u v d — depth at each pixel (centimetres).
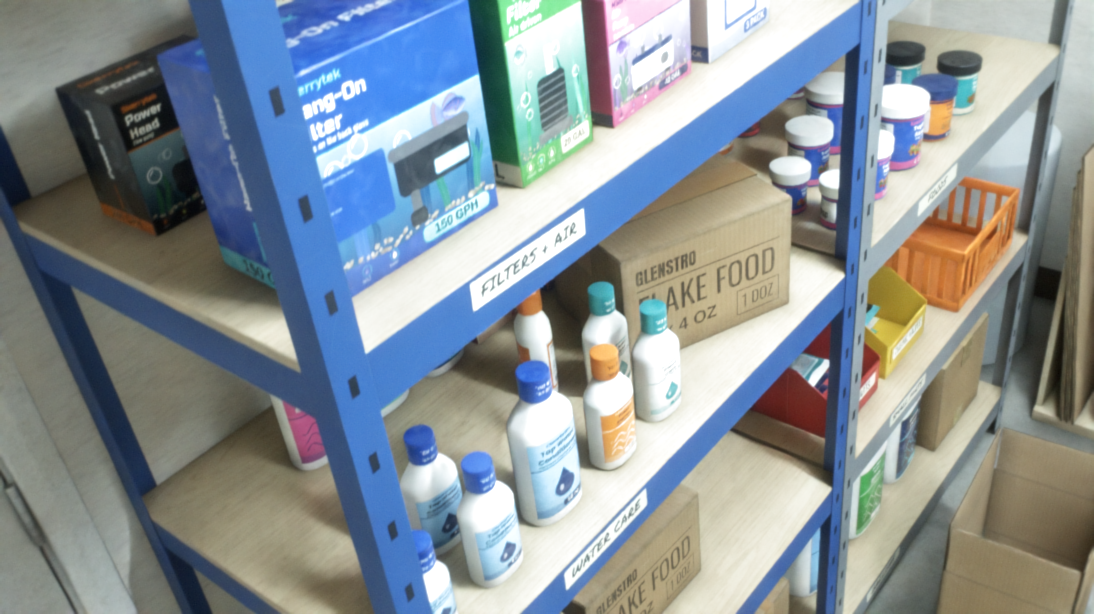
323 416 80.5
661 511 151.3
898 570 229.1
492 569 109.1
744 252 137.5
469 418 133.6
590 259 135.8
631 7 102.2
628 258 128.9
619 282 130.3
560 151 100.1
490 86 93.1
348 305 75.9
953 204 229.9
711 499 175.3
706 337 141.6
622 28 102.0
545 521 116.4
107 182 97.8
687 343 140.4
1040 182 221.9
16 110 103.8
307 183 69.7
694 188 141.1
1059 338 253.5
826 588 188.2
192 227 98.0
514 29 89.9
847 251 148.4
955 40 214.4
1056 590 180.6
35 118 105.5
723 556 165.2
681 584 159.2
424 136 85.6
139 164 93.5
